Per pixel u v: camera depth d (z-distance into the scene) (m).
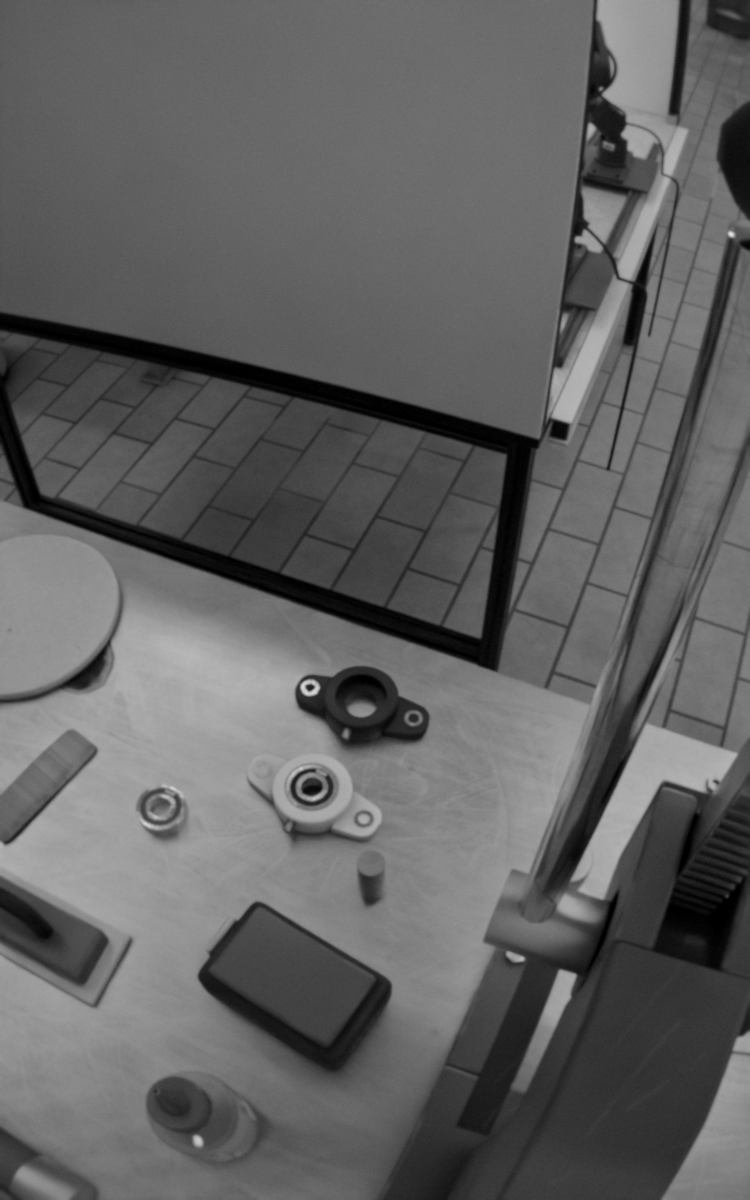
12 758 0.721
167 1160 0.518
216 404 2.399
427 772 0.718
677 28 1.780
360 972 0.568
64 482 2.219
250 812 0.696
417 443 2.296
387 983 0.576
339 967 0.570
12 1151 0.467
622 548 2.077
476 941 0.630
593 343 1.344
